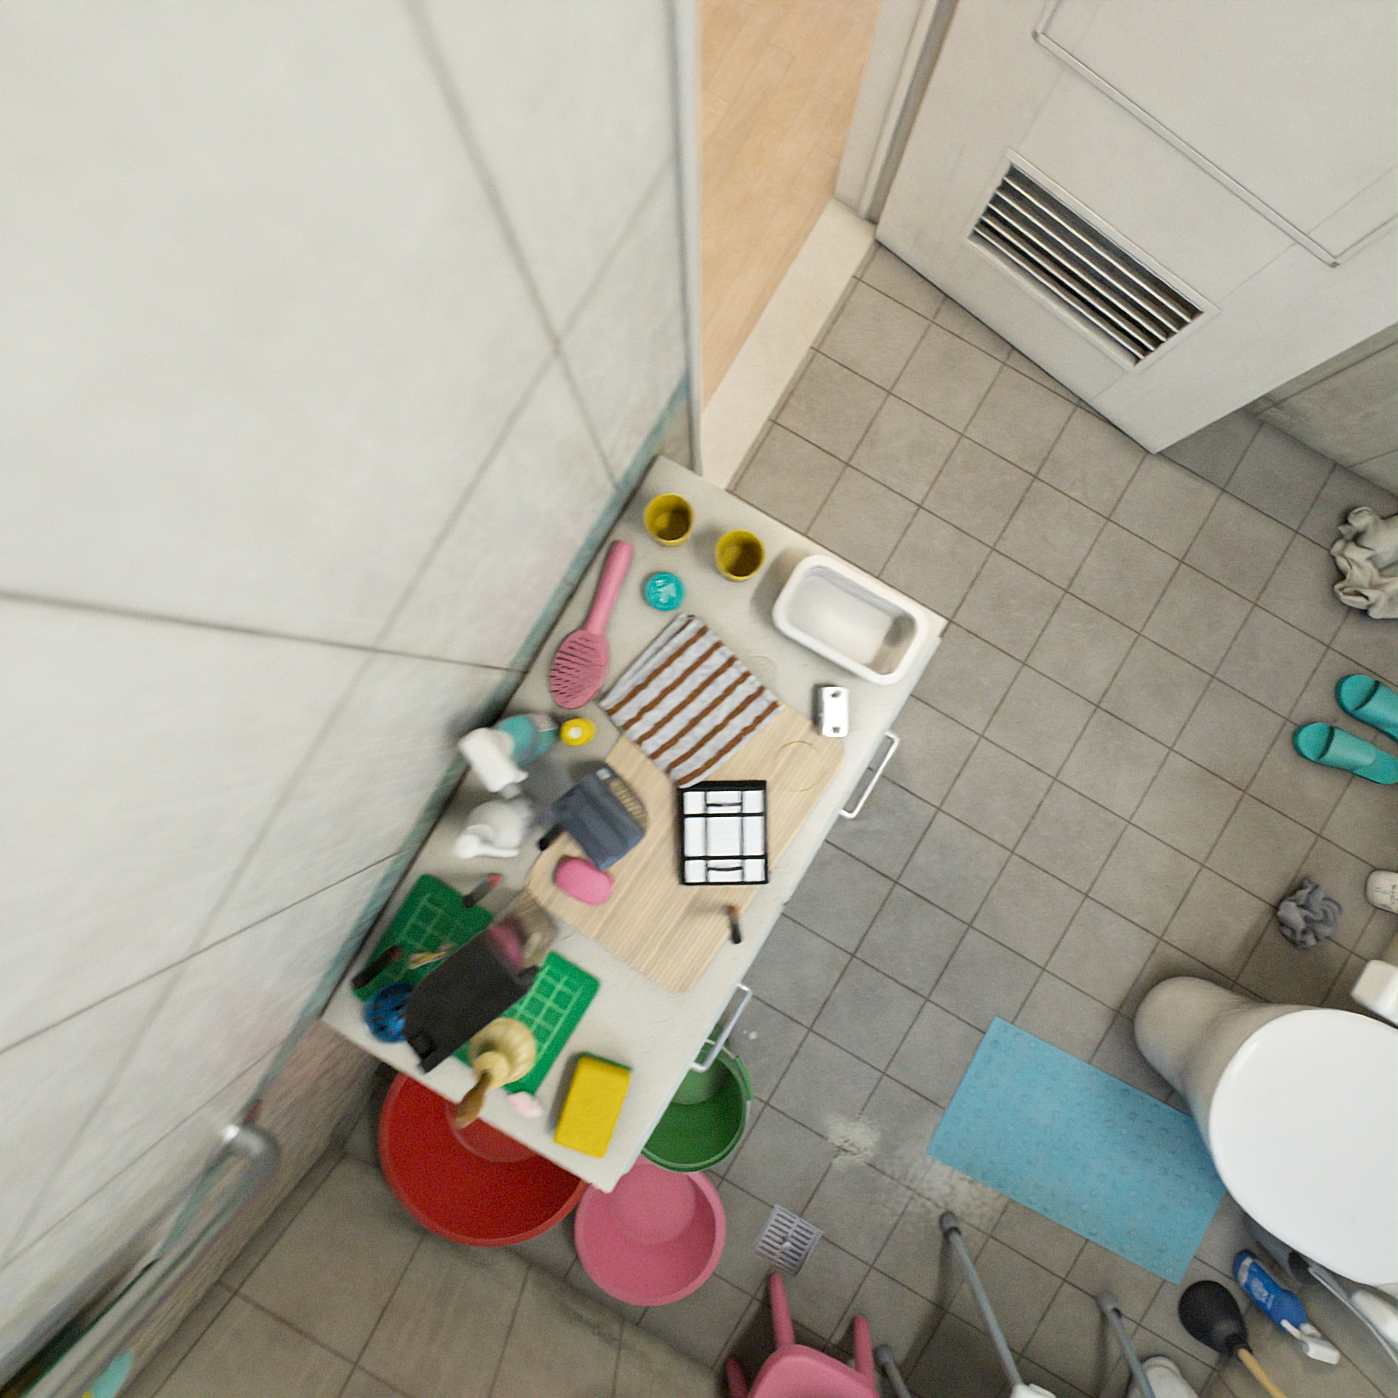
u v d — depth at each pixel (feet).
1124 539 5.597
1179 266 4.140
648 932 2.990
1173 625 5.583
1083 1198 5.482
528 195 1.250
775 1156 5.496
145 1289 2.085
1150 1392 4.754
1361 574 5.420
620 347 2.029
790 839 2.998
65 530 0.803
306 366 0.997
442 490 1.539
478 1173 5.375
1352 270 3.554
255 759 1.437
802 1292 5.474
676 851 2.997
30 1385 2.001
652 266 1.924
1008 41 3.725
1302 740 5.491
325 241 0.912
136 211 0.692
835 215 5.650
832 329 5.634
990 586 5.590
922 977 5.525
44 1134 1.479
